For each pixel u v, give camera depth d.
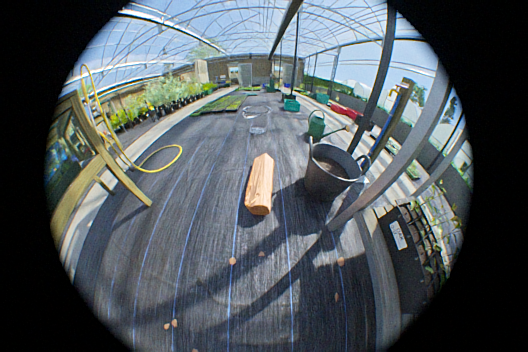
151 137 1.361
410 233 0.131
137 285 0.234
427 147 0.885
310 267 0.382
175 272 0.340
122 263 0.276
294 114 1.798
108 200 0.530
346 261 0.372
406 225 0.151
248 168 0.810
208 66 7.525
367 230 0.257
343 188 0.480
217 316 0.239
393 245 0.178
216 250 0.439
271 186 0.635
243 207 0.599
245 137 1.136
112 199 0.546
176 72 7.354
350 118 2.199
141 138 1.410
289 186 0.698
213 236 0.483
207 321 0.217
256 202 0.502
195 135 1.224
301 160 0.881
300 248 0.446
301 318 0.232
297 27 1.390
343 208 0.575
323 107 2.656
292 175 0.764
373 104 0.541
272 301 0.295
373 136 1.407
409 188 0.641
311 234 0.489
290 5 0.779
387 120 0.465
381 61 0.303
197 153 0.952
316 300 0.278
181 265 0.368
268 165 0.712
